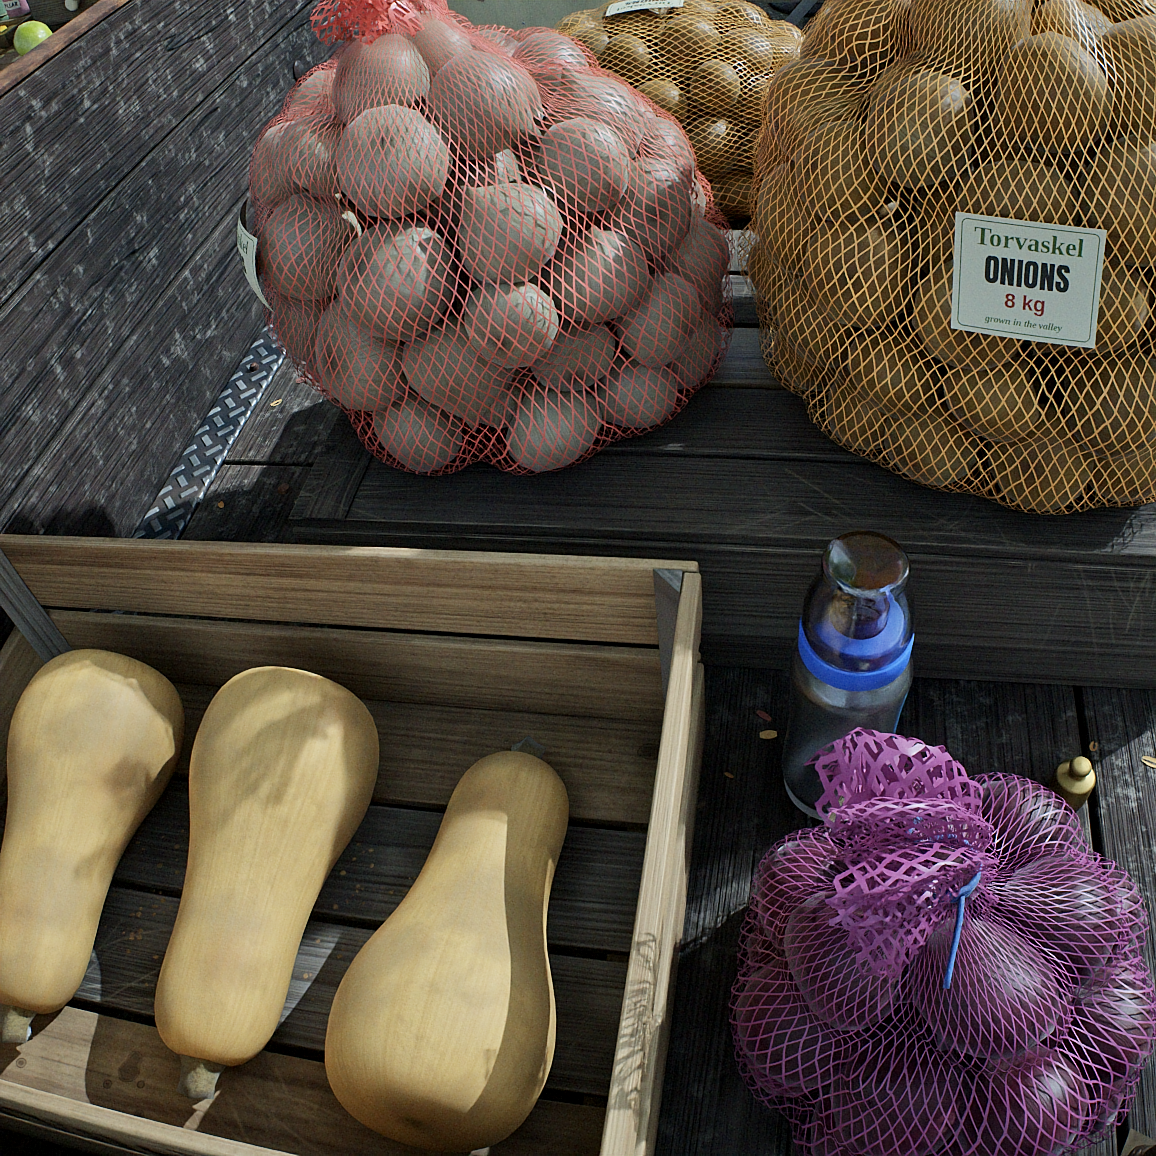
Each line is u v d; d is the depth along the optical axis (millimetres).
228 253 916
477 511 601
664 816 425
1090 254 415
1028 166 417
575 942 536
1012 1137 367
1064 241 415
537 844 516
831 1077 399
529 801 528
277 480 828
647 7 921
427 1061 406
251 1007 479
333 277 542
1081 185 422
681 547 578
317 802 524
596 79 523
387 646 605
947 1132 386
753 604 604
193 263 862
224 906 494
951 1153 379
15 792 540
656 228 533
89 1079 506
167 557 575
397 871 574
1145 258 419
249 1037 478
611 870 561
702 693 566
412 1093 405
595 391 561
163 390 838
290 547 555
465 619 572
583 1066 491
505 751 563
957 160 433
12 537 592
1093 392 479
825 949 387
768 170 521
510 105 480
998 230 422
